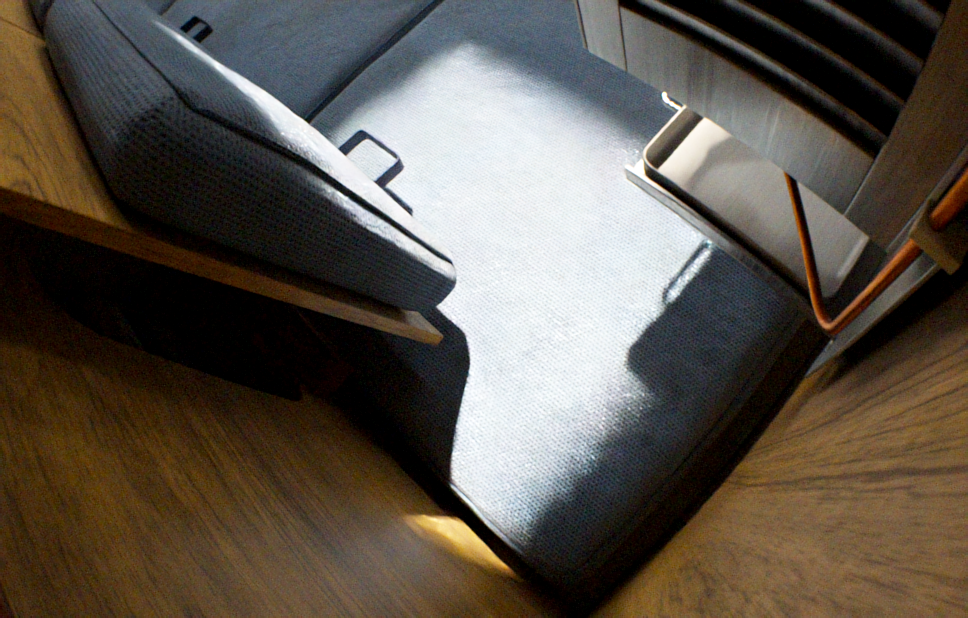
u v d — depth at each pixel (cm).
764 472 32.4
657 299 51.1
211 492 25.4
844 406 24.1
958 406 10.5
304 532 29.6
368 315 41.9
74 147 24.6
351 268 36.6
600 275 52.8
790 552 15.9
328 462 41.9
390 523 40.9
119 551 16.5
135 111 21.2
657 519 57.0
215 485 26.2
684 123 40.4
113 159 21.7
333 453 44.5
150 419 25.9
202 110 23.1
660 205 53.2
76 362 23.5
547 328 52.8
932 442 10.9
